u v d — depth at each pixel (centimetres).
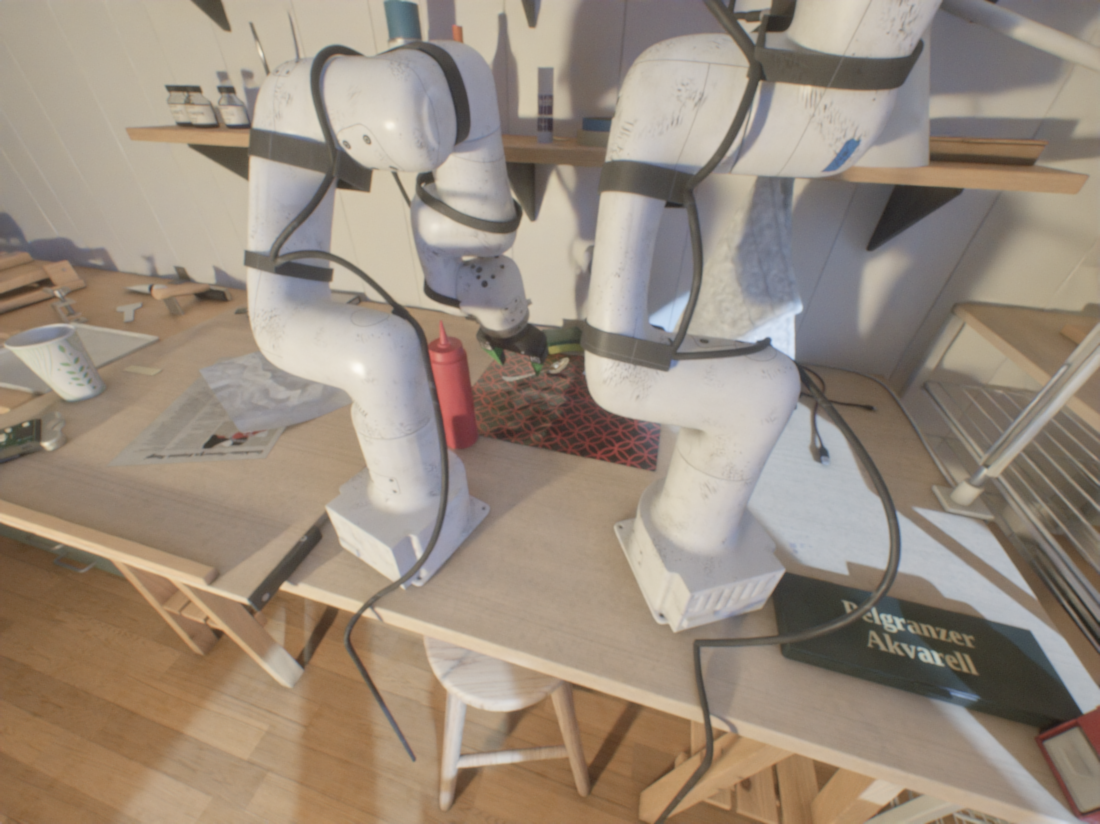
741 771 57.2
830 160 27.3
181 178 104.3
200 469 57.7
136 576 83.9
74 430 63.7
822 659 39.5
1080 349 44.0
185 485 55.3
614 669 40.0
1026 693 36.9
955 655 39.3
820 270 78.0
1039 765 34.7
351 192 94.3
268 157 35.0
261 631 93.4
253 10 78.8
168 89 77.1
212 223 109.7
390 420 38.7
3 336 90.5
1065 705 36.2
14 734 94.0
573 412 71.7
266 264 36.8
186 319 102.8
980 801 33.3
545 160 60.9
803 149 26.9
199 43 84.8
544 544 51.0
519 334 63.1
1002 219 67.0
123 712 97.7
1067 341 62.0
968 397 83.7
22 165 115.9
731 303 57.0
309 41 79.2
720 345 33.3
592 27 67.1
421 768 90.5
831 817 59.2
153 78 91.6
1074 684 39.6
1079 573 48.6
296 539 49.0
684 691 38.6
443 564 48.6
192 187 105.0
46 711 97.6
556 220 85.7
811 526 53.8
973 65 58.5
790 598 43.5
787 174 29.4
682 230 80.4
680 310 89.4
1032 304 72.3
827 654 39.2
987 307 71.8
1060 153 61.1
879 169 51.4
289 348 37.3
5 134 111.3
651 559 43.3
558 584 46.8
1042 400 47.6
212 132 72.5
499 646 41.5
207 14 77.5
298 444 62.1
